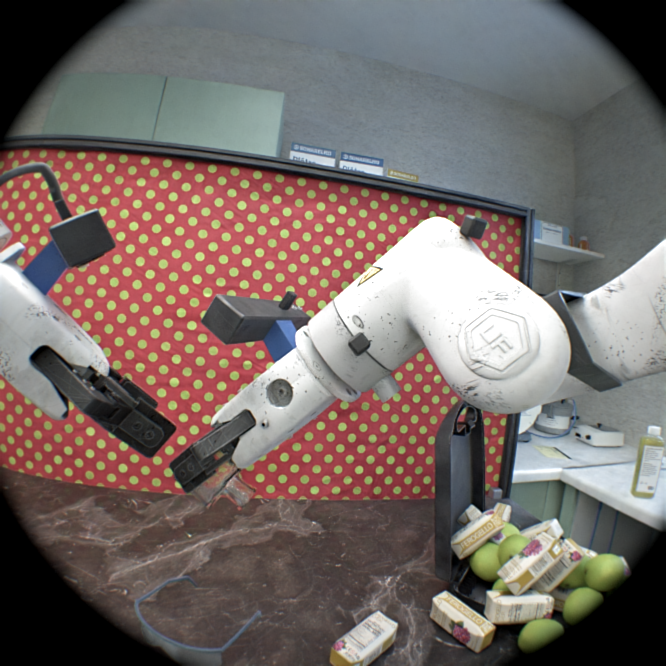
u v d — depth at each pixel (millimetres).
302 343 252
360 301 235
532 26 1266
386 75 1646
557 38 1295
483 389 172
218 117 1161
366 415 903
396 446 918
